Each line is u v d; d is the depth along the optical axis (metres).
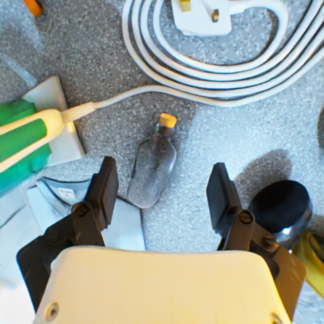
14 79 0.207
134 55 0.167
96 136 0.221
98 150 0.229
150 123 0.202
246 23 0.136
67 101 0.208
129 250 0.076
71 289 0.056
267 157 0.190
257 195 0.205
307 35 0.126
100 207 0.102
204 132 0.194
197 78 0.172
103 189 0.105
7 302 0.550
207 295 0.056
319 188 0.190
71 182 0.261
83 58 0.181
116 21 0.157
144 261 0.069
